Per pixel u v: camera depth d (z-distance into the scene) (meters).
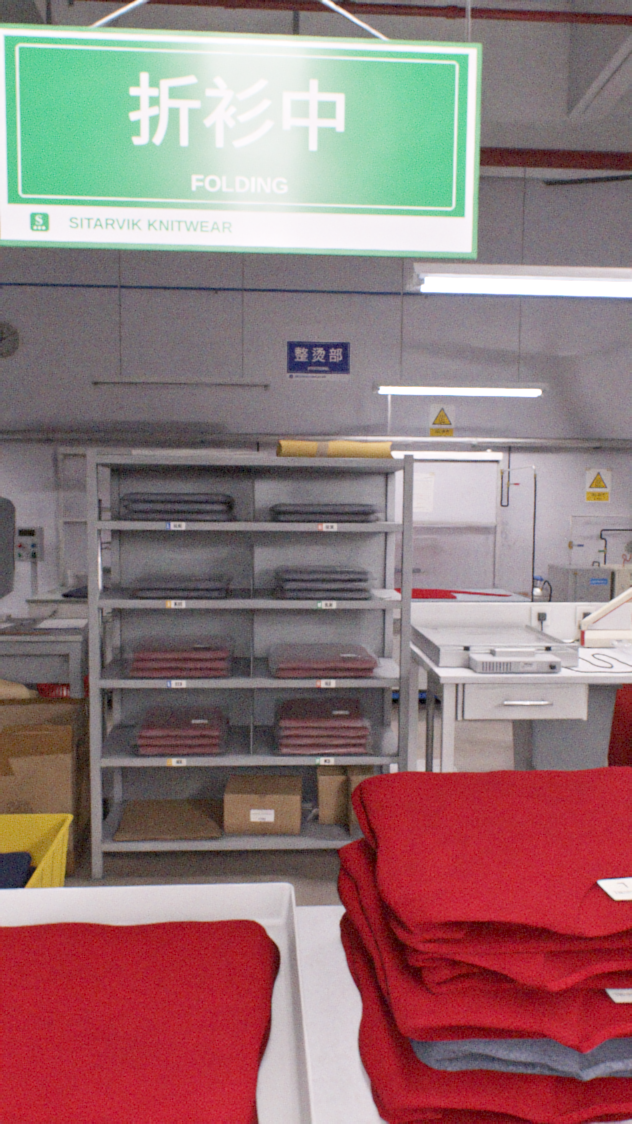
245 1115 0.604
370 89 0.476
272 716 3.355
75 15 4.228
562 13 3.948
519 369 6.005
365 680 2.914
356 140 0.478
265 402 5.925
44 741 2.885
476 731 4.937
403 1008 0.613
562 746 3.557
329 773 3.226
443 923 0.605
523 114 5.264
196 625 3.305
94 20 4.394
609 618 3.385
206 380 5.279
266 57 0.471
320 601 2.880
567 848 0.704
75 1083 0.624
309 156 0.478
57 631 3.473
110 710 5.362
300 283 5.864
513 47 5.224
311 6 3.886
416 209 0.484
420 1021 0.593
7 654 3.361
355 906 0.806
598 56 4.773
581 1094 0.632
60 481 5.849
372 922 0.751
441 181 0.483
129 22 5.084
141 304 5.817
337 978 0.841
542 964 0.599
